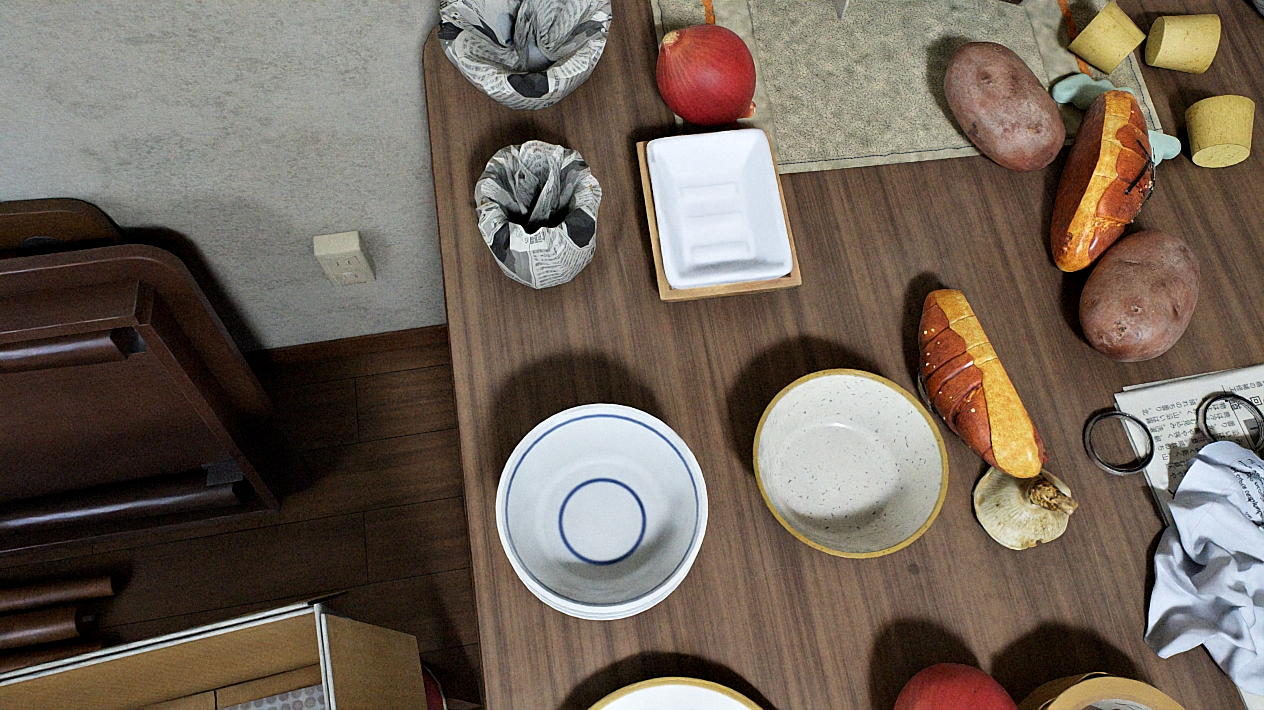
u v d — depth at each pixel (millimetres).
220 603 1305
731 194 696
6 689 630
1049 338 688
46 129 885
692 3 790
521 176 646
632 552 579
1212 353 686
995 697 535
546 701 591
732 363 676
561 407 662
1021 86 695
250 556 1330
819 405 633
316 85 889
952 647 607
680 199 695
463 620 1303
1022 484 624
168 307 1003
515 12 740
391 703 690
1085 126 719
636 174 732
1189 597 612
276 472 1288
